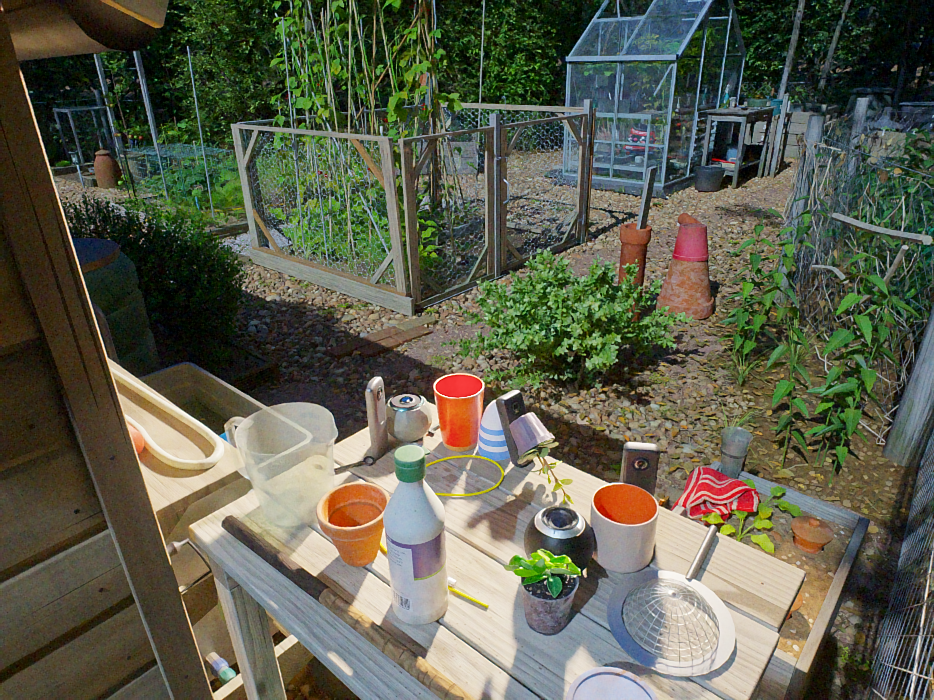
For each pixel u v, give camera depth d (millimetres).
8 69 537
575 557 698
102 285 1706
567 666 628
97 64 8599
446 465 944
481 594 715
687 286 3423
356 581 737
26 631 692
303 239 4334
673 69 6016
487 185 3859
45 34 573
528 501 865
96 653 767
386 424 971
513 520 829
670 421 2553
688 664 622
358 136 3376
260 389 2843
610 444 2401
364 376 2975
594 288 2526
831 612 1279
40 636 706
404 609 670
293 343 3344
